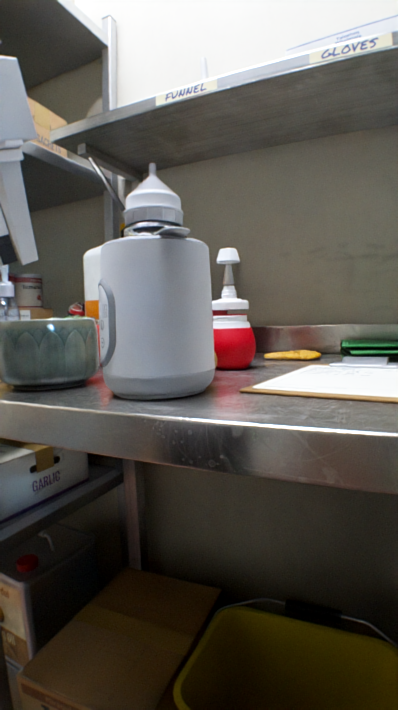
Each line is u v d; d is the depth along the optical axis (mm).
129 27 952
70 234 1074
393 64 533
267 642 653
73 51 950
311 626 625
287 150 814
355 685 590
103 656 626
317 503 842
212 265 905
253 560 915
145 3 928
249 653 667
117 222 988
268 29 807
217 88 603
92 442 329
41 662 610
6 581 813
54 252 1103
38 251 1129
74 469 913
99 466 1057
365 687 583
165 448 299
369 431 240
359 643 590
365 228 763
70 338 431
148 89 941
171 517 1002
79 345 440
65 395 397
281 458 261
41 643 816
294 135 768
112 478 974
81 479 933
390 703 545
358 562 813
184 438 291
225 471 279
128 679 580
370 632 810
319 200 795
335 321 801
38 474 819
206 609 742
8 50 925
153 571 1041
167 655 629
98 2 987
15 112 343
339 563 830
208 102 640
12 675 819
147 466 1021
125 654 631
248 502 910
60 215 1085
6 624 831
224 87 599
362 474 240
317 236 803
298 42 784
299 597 873
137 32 943
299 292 827
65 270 1090
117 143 782
